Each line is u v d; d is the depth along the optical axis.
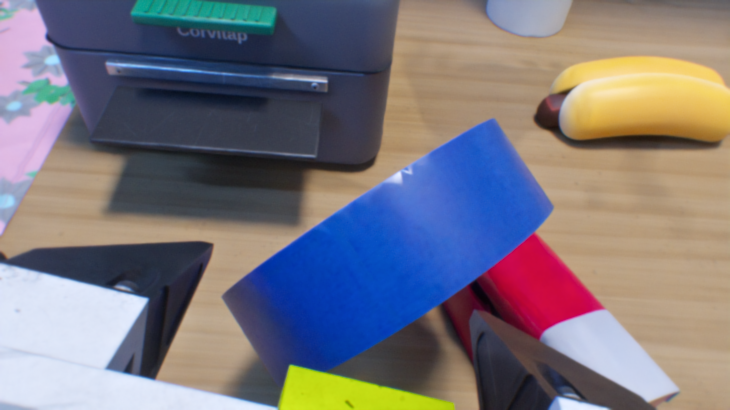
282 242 0.338
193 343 0.293
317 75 0.316
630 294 0.333
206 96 0.320
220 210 0.350
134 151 0.376
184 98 0.318
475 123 0.420
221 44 0.303
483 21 0.509
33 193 0.347
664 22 0.532
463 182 0.158
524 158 0.400
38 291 0.104
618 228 0.364
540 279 0.252
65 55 0.313
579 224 0.364
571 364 0.151
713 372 0.304
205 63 0.313
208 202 0.353
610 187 0.388
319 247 0.153
